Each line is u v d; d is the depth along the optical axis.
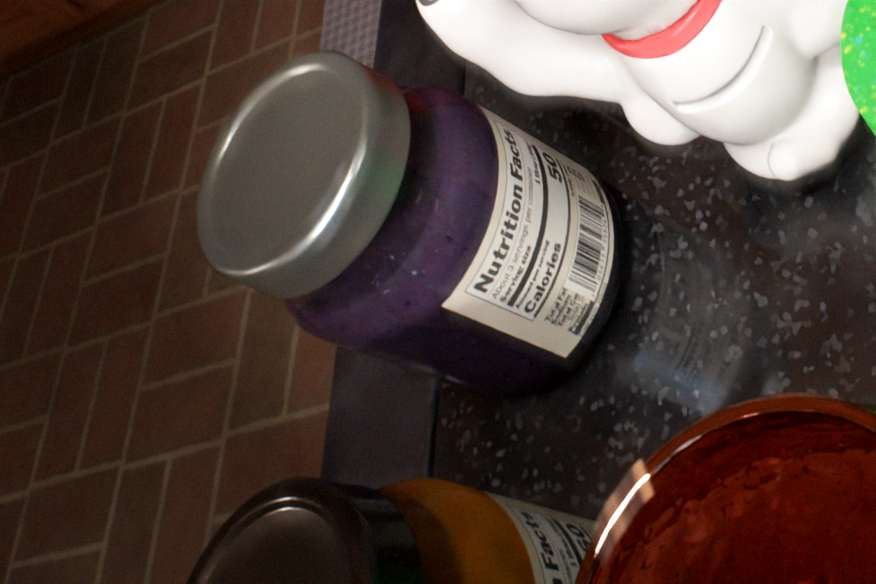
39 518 1.974
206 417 1.873
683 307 0.359
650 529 0.242
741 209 0.364
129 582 1.798
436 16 0.320
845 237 0.341
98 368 2.073
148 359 2.013
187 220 2.131
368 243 0.306
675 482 0.240
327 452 0.407
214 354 1.930
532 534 0.274
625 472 0.344
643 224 0.381
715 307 0.353
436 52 0.473
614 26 0.307
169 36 2.447
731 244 0.360
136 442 1.933
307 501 0.251
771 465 0.259
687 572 0.257
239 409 1.842
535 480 0.359
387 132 0.310
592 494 0.347
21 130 2.593
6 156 2.576
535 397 0.373
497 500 0.279
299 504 0.252
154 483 1.867
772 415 0.234
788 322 0.339
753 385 0.335
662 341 0.358
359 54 2.077
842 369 0.324
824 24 0.329
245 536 0.257
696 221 0.371
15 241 2.402
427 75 0.469
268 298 1.923
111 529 1.871
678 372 0.350
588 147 0.408
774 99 0.328
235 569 0.254
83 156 2.412
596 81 0.336
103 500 1.912
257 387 1.843
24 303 2.284
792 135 0.341
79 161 2.411
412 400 0.398
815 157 0.339
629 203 0.388
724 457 0.247
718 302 0.354
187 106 2.296
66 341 2.158
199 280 2.037
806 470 0.266
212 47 2.344
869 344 0.323
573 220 0.354
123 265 2.171
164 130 2.300
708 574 0.262
